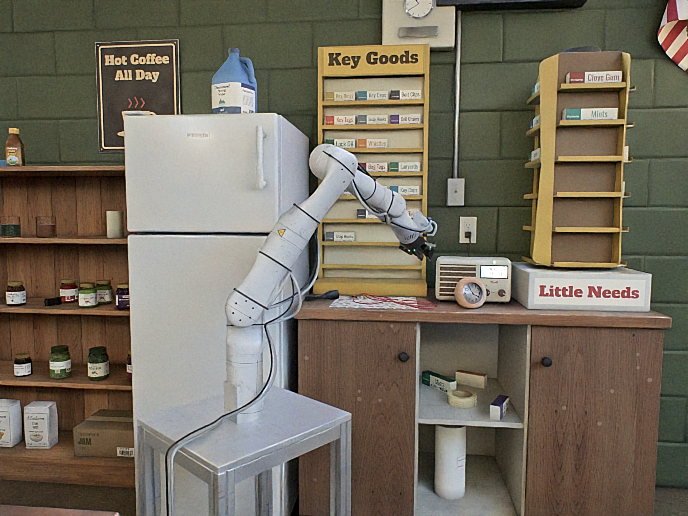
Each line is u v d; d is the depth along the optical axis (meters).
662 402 2.244
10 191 2.492
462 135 2.245
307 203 1.259
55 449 2.356
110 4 2.374
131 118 1.742
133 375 1.821
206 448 1.151
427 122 2.140
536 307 1.802
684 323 2.206
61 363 2.281
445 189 2.272
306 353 1.846
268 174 1.705
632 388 1.727
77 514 0.760
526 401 1.790
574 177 1.841
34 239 2.192
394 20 2.169
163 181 1.748
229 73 1.881
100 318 2.494
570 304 1.787
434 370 2.333
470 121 2.236
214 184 1.728
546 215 1.858
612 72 1.758
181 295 1.775
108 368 2.301
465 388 2.166
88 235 2.465
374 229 2.253
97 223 2.455
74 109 2.437
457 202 2.222
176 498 1.841
